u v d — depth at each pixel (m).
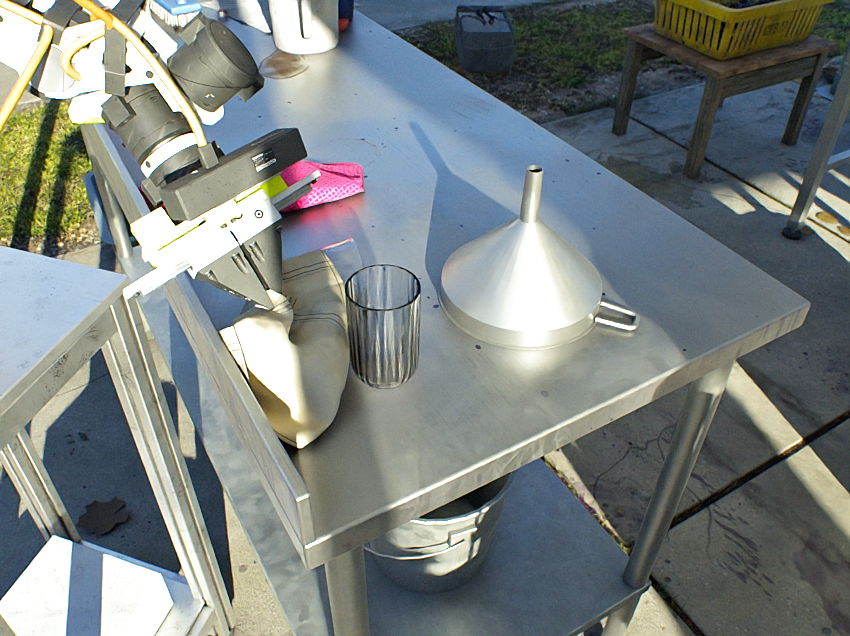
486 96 1.192
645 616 1.417
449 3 4.290
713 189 2.685
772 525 1.580
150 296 1.713
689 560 1.513
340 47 1.351
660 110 3.202
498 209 0.927
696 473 1.687
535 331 0.716
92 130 0.998
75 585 1.172
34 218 2.442
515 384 0.692
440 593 1.156
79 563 1.203
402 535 1.032
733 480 1.674
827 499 1.633
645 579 1.151
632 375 0.703
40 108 3.122
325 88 1.206
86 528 1.531
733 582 1.474
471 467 0.617
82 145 2.861
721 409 1.843
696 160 2.689
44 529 1.297
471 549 1.083
